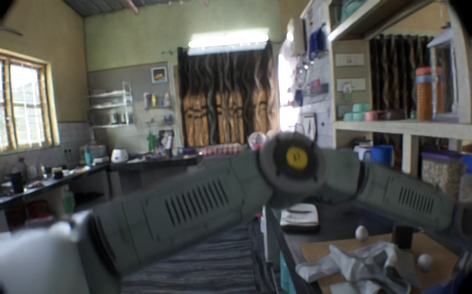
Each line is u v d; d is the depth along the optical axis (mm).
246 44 3676
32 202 2240
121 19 3747
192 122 3924
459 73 636
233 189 296
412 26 3666
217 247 2390
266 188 304
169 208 274
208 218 275
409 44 3578
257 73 3760
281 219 985
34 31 2630
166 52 3714
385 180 342
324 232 888
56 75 3103
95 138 4032
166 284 1846
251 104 3795
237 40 3750
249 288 1738
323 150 350
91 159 3217
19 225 1897
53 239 150
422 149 1013
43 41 2816
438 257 613
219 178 300
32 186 2044
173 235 261
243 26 3742
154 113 3956
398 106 3727
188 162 3309
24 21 2425
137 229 259
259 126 3860
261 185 305
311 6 2006
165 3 3701
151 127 3990
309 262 700
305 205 1104
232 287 1765
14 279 99
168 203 276
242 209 287
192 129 3939
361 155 1417
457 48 621
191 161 3306
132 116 3968
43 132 3015
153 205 273
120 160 3428
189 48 3692
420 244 702
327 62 1824
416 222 334
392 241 718
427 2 952
